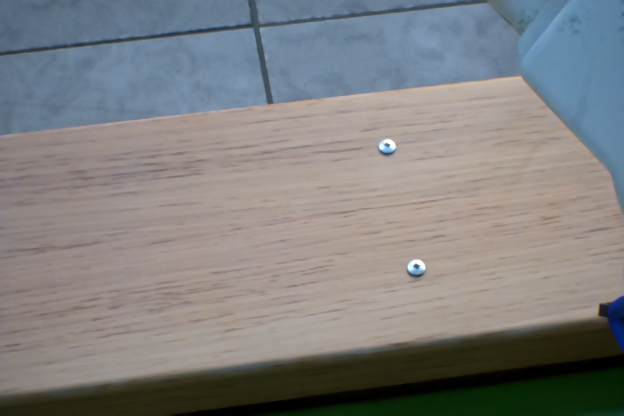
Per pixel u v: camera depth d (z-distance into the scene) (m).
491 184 0.725
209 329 0.675
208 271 0.694
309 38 2.158
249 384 0.673
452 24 2.175
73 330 0.675
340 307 0.682
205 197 0.721
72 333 0.674
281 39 2.157
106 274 0.693
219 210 0.716
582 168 0.731
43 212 0.715
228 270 0.695
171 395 0.670
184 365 0.663
